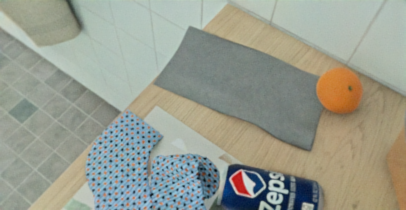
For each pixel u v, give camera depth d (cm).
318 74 58.9
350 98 51.3
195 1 73.3
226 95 55.9
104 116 156.0
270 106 55.2
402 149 45.5
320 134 53.3
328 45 60.2
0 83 163.4
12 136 150.0
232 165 44.9
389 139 53.2
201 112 54.7
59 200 47.3
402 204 47.4
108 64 127.2
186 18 79.3
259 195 42.2
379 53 55.2
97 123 154.2
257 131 53.3
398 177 48.7
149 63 106.6
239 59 59.8
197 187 46.2
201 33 62.4
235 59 59.8
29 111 156.3
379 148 52.4
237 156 51.1
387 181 49.8
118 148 50.5
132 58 111.3
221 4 69.1
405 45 51.6
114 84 138.1
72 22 111.8
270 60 59.8
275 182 42.9
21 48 174.0
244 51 60.6
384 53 54.6
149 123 53.2
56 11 106.2
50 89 162.4
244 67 59.0
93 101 159.7
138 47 103.5
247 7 65.5
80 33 122.7
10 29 172.8
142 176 48.5
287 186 42.6
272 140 52.6
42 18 108.0
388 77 57.3
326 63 60.1
